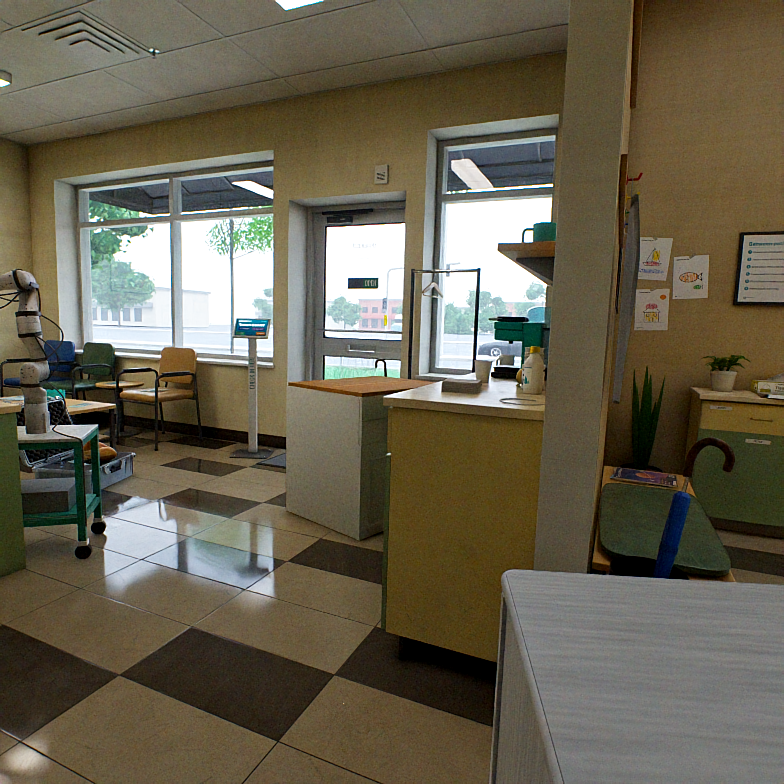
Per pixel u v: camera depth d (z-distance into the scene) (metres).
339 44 3.451
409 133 3.924
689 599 0.655
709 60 3.126
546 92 3.513
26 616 1.924
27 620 1.899
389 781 1.276
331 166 4.211
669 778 0.386
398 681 1.647
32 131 5.211
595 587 0.681
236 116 4.527
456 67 3.711
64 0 3.020
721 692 0.483
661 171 3.291
